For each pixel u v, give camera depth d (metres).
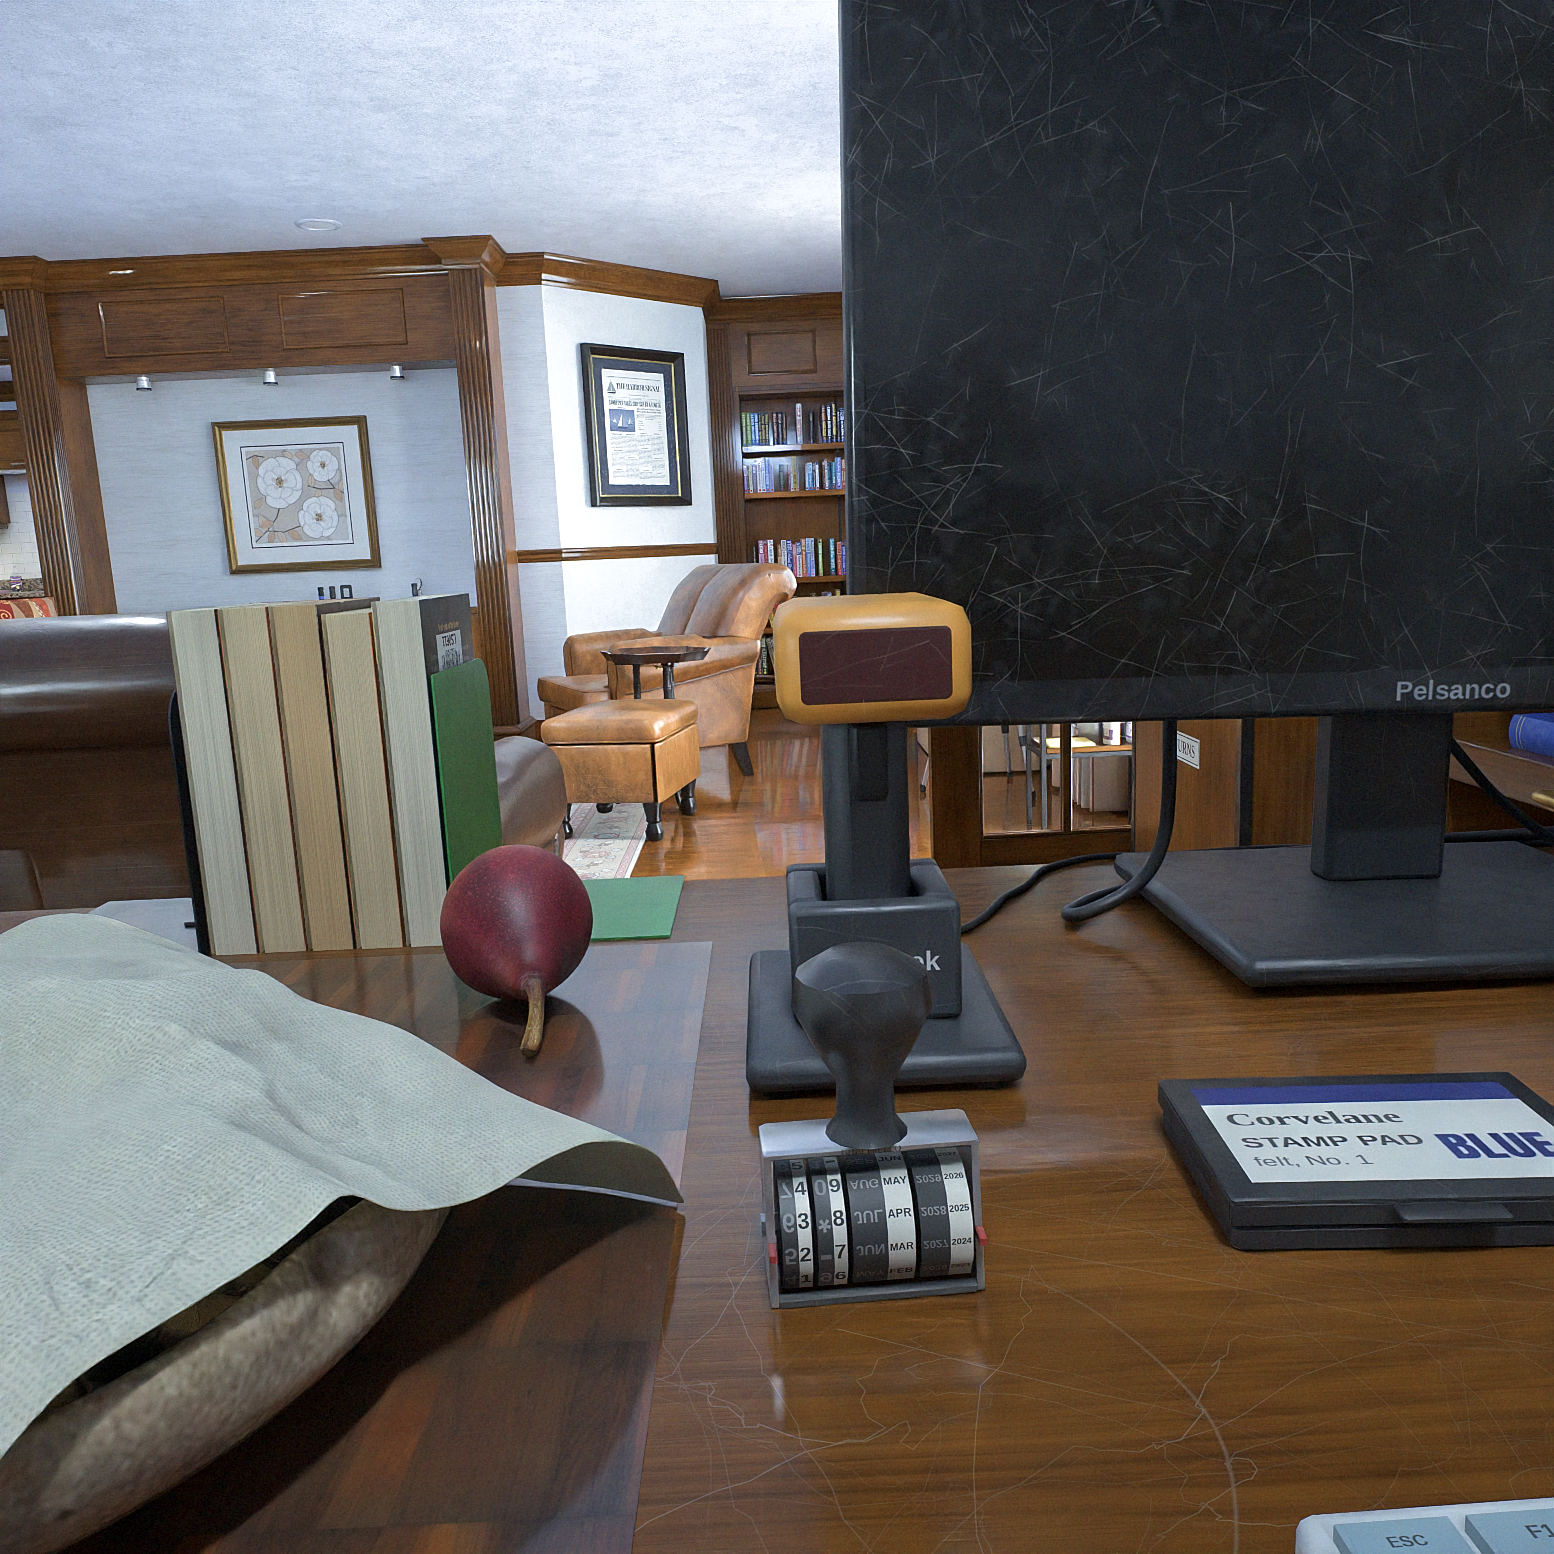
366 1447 0.275
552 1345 0.308
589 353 6.238
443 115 4.097
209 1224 0.241
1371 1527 0.217
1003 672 0.548
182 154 4.358
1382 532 0.541
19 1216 0.242
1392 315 0.525
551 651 6.388
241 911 0.637
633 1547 0.245
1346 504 0.538
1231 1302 0.314
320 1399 0.292
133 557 6.287
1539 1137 0.357
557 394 6.194
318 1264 0.260
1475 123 0.512
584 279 6.213
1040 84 0.505
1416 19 0.504
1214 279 0.520
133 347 5.854
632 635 5.768
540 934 0.515
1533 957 0.510
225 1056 0.306
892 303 0.519
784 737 6.464
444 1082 0.332
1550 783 1.152
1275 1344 0.297
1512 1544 0.212
